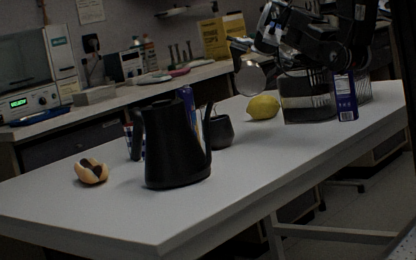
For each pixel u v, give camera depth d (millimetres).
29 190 1400
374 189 3304
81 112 1864
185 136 1174
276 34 1237
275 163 1205
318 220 3013
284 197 1131
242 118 1808
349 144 1302
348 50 1112
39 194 1337
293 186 1154
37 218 1133
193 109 1442
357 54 1130
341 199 3256
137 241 900
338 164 1283
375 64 3516
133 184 1262
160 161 1159
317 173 1220
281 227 2409
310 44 1168
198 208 1009
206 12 3212
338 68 1121
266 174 1137
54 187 1380
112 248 970
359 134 1337
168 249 888
